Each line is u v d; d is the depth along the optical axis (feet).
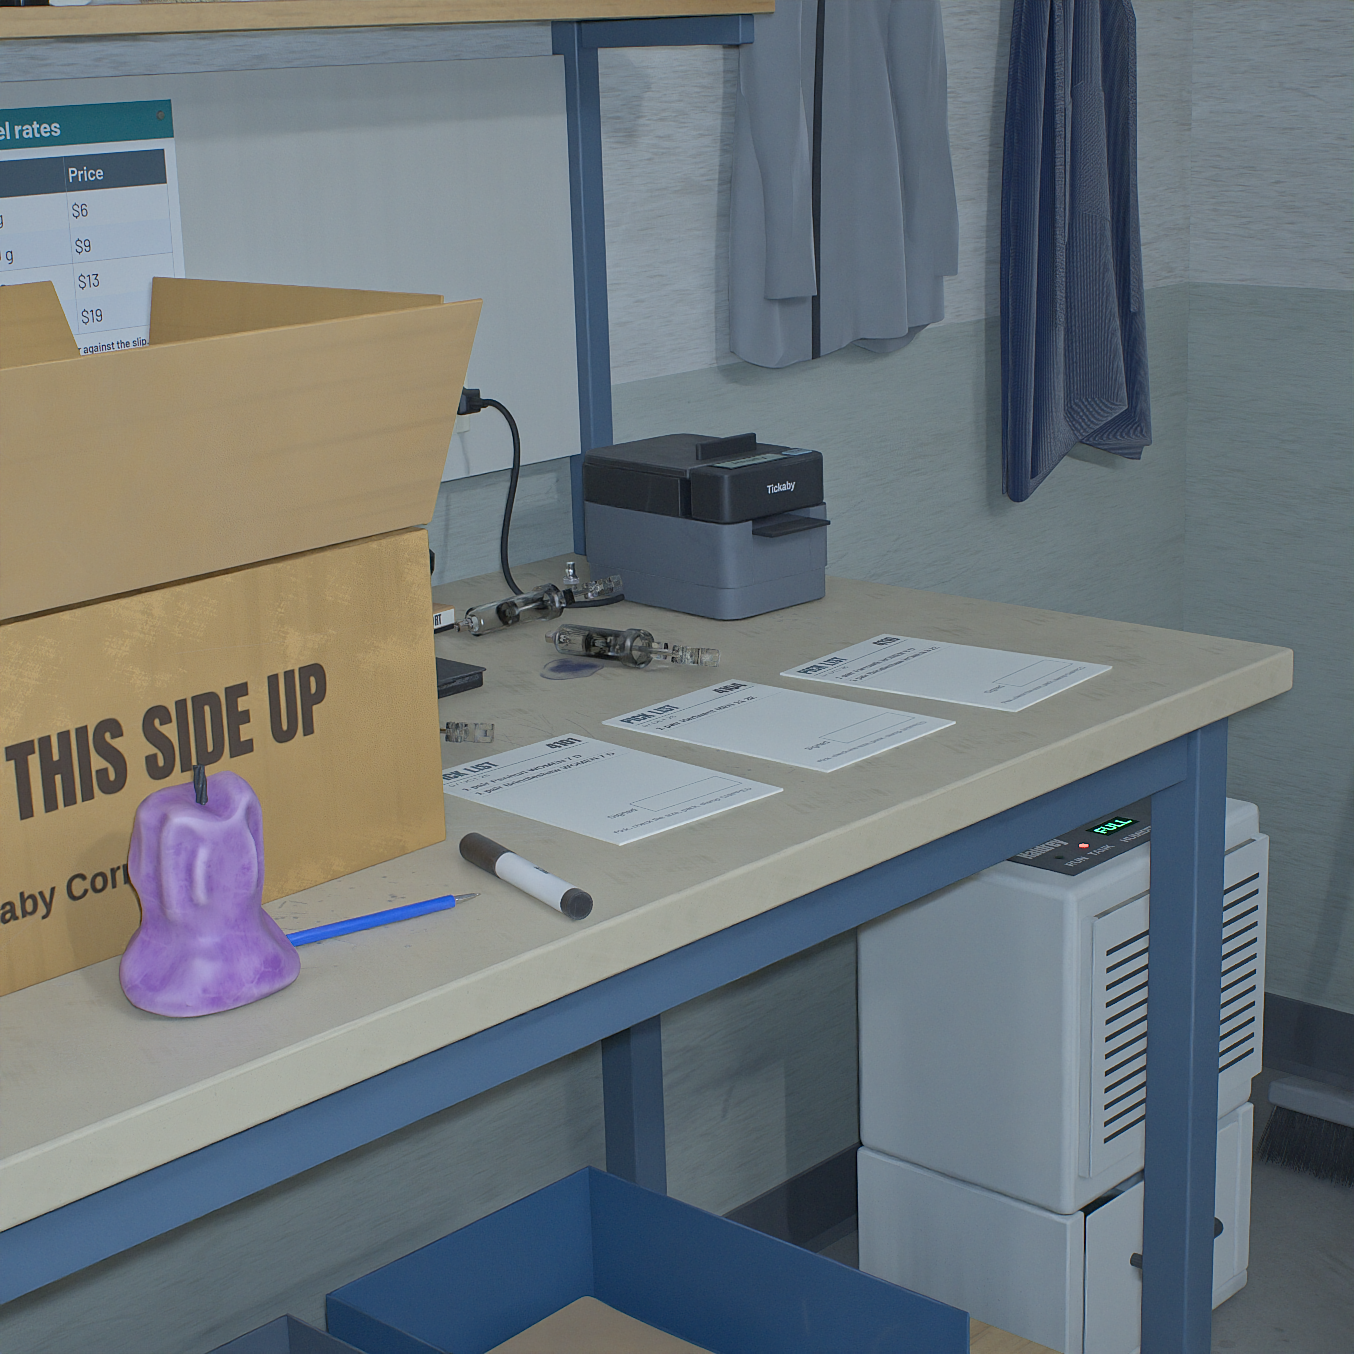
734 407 8.532
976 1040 8.183
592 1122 8.544
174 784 4.604
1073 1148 8.035
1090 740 5.801
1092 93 9.472
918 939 8.263
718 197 8.314
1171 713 6.054
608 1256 7.674
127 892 4.559
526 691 6.295
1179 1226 6.807
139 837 4.251
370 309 5.088
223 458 4.446
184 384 4.282
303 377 4.488
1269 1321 8.921
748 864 4.954
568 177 7.565
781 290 8.240
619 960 4.698
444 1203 8.069
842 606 7.087
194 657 4.596
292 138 6.778
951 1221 8.427
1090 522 10.272
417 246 7.164
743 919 4.958
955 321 9.385
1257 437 10.493
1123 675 6.254
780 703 6.085
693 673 6.414
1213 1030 6.724
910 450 9.298
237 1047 4.135
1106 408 9.866
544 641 6.801
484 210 7.333
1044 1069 8.012
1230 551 10.698
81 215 6.311
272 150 6.734
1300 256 10.180
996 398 9.653
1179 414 10.659
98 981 4.446
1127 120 9.682
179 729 4.593
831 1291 7.038
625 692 6.254
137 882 4.262
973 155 9.314
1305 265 10.173
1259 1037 8.746
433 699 5.069
